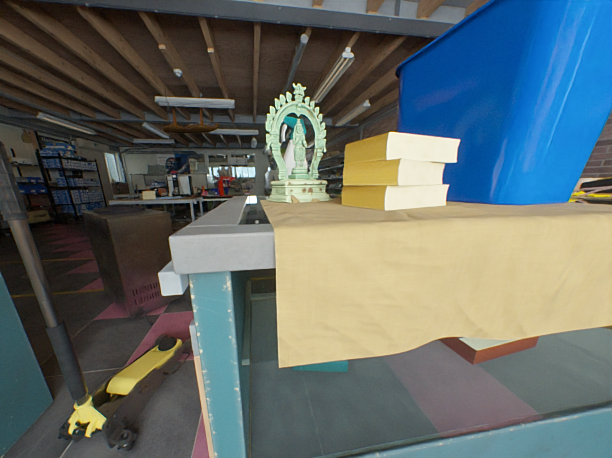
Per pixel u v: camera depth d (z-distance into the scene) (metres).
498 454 0.437
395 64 3.376
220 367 0.276
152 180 8.510
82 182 6.118
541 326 0.280
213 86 4.055
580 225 0.246
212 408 0.293
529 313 0.267
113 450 0.787
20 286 2.099
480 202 0.426
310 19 2.146
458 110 0.443
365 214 0.301
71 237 4.113
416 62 0.521
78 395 0.710
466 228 0.226
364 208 0.373
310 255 0.205
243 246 0.200
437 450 0.402
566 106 0.335
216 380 0.281
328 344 0.239
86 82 3.537
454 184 0.470
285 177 0.536
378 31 2.319
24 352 0.857
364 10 2.158
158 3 1.936
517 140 0.365
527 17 0.331
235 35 2.677
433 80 0.486
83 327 1.476
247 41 2.792
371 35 2.707
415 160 0.334
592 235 0.250
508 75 0.361
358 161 0.383
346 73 3.633
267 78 3.772
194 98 4.110
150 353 1.108
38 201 5.481
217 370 0.277
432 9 2.077
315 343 0.236
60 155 5.441
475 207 0.368
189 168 8.760
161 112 5.132
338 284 0.218
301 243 0.201
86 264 2.672
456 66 0.436
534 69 0.334
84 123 5.684
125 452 0.780
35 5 2.156
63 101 4.384
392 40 2.623
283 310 0.218
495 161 0.394
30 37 2.651
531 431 0.431
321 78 3.563
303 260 0.205
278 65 3.364
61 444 0.807
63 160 5.533
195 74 3.607
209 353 0.268
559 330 0.292
